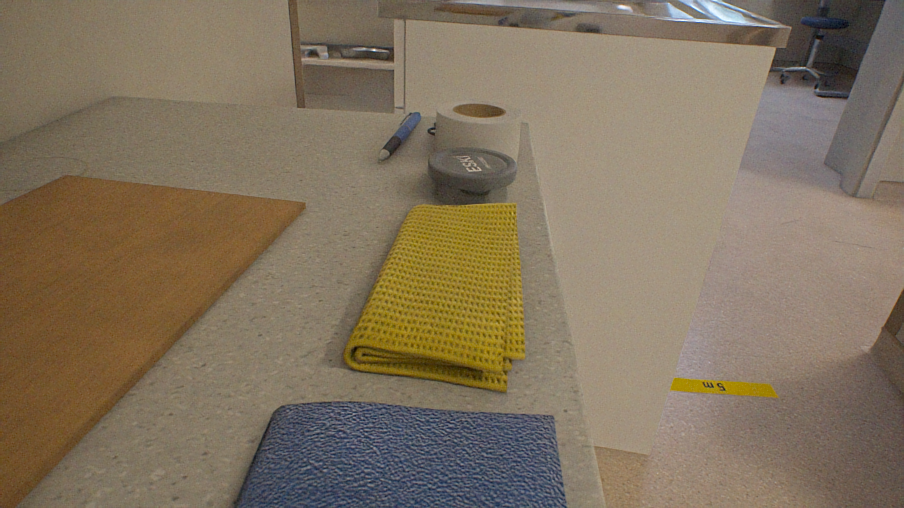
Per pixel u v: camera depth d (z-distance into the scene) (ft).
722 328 5.365
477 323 0.794
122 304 0.838
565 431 0.682
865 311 5.748
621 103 2.889
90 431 0.647
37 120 1.581
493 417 0.647
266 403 0.699
